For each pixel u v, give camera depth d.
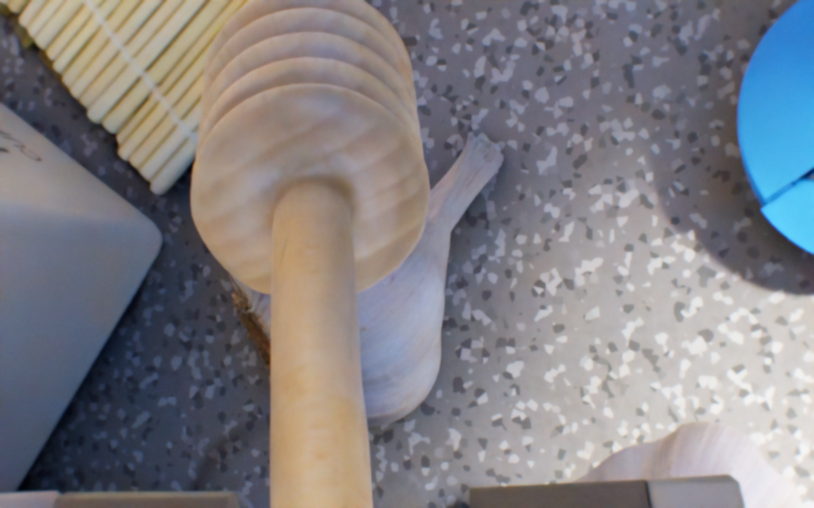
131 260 0.427
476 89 0.424
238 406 0.444
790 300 0.391
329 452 0.112
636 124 0.408
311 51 0.153
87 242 0.406
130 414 0.456
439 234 0.397
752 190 0.396
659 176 0.405
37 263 0.394
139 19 0.452
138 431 0.455
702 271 0.399
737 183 0.398
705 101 0.402
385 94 0.150
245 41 0.159
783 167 0.372
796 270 0.391
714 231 0.399
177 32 0.448
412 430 0.425
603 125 0.411
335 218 0.140
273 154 0.145
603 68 0.412
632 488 0.092
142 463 0.454
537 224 0.416
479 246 0.421
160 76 0.449
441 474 0.421
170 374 0.452
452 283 0.423
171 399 0.451
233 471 0.443
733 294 0.396
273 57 0.153
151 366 0.454
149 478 0.452
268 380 0.441
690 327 0.400
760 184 0.374
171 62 0.448
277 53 0.153
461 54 0.426
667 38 0.406
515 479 0.414
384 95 0.150
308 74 0.148
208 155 0.145
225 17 0.442
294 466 0.111
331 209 0.141
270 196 0.146
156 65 0.449
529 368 0.414
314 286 0.130
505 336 0.417
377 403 0.396
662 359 0.402
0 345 0.401
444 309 0.423
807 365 0.389
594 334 0.408
